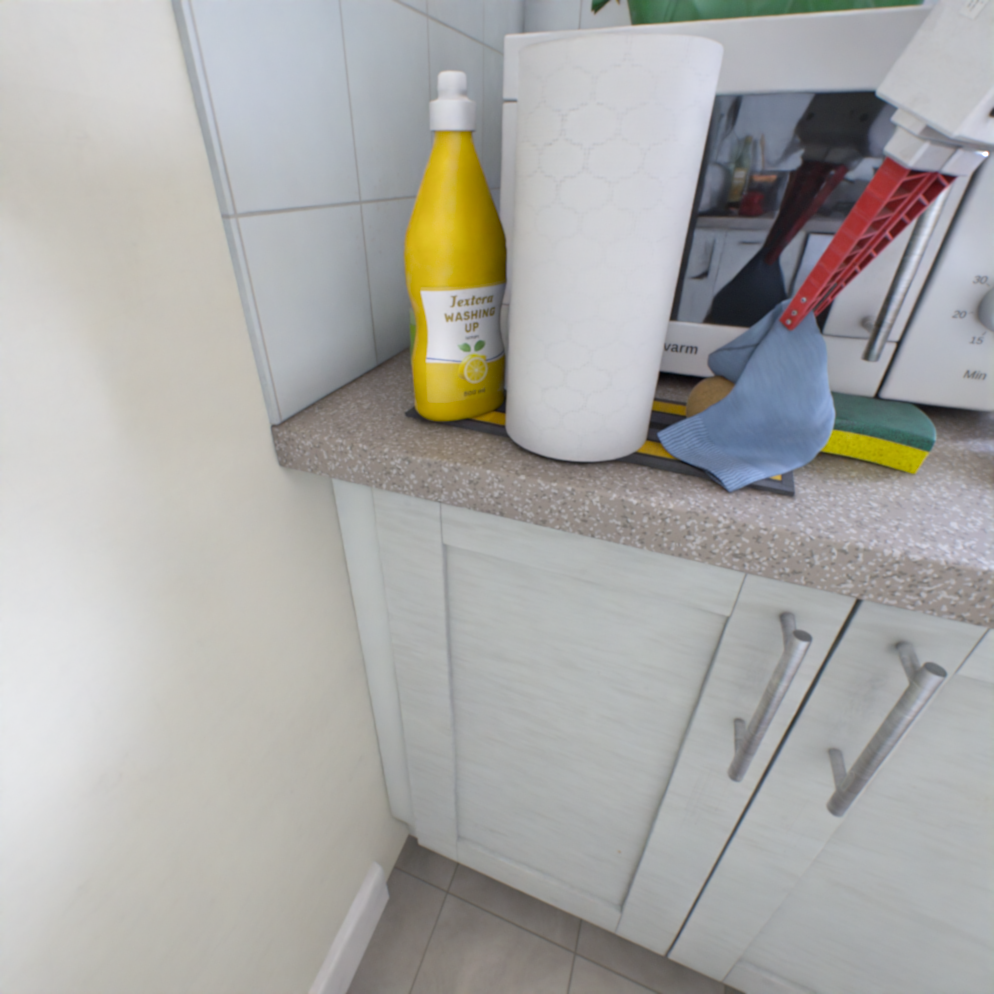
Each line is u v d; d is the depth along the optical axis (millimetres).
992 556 288
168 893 418
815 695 406
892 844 467
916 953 531
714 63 264
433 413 410
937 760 405
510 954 835
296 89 369
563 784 609
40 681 291
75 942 346
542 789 631
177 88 297
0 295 240
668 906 646
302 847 610
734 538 320
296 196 389
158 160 295
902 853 468
